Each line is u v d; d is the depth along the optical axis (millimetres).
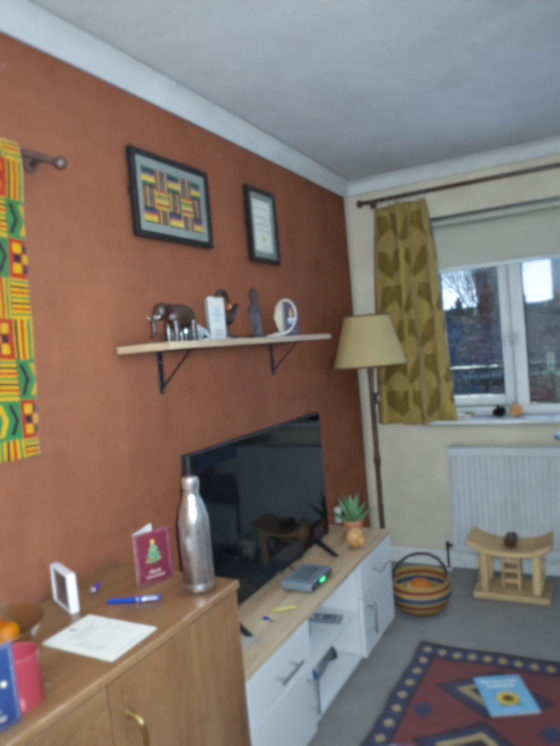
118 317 1827
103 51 1755
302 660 1829
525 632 2614
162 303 1846
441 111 2516
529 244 3173
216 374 2288
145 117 1988
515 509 3177
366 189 3524
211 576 1478
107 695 1119
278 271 2792
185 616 1347
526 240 3179
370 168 3291
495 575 3270
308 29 1763
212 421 2247
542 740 1890
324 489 2579
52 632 1314
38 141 1583
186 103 2157
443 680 2299
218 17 1655
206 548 1466
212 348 2273
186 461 1735
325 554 2494
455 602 2987
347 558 2425
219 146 2392
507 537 2981
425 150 3043
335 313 3388
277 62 1958
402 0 1642
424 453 3501
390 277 3473
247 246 2549
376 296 3457
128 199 1894
